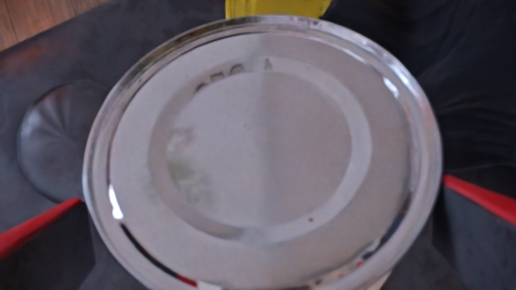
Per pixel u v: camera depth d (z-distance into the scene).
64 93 0.364
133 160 0.121
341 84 0.130
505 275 0.079
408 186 0.108
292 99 0.130
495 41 0.289
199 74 0.138
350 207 0.107
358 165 0.114
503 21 0.291
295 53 0.139
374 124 0.120
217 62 0.140
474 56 0.297
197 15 0.423
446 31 0.343
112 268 0.396
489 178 0.382
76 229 0.107
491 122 0.338
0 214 0.412
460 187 0.099
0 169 0.417
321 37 0.143
